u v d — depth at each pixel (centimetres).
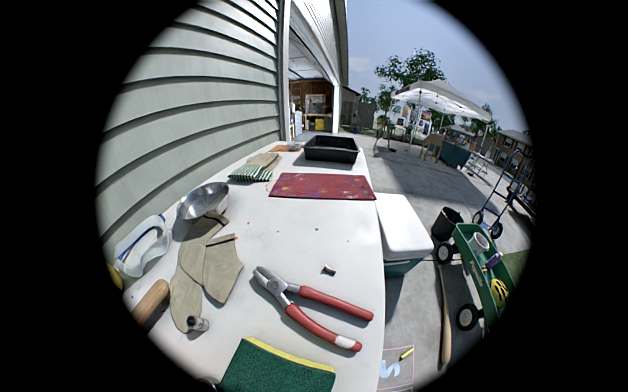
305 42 120.9
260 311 12.0
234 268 15.8
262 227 24.2
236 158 61.2
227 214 26.5
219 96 39.9
